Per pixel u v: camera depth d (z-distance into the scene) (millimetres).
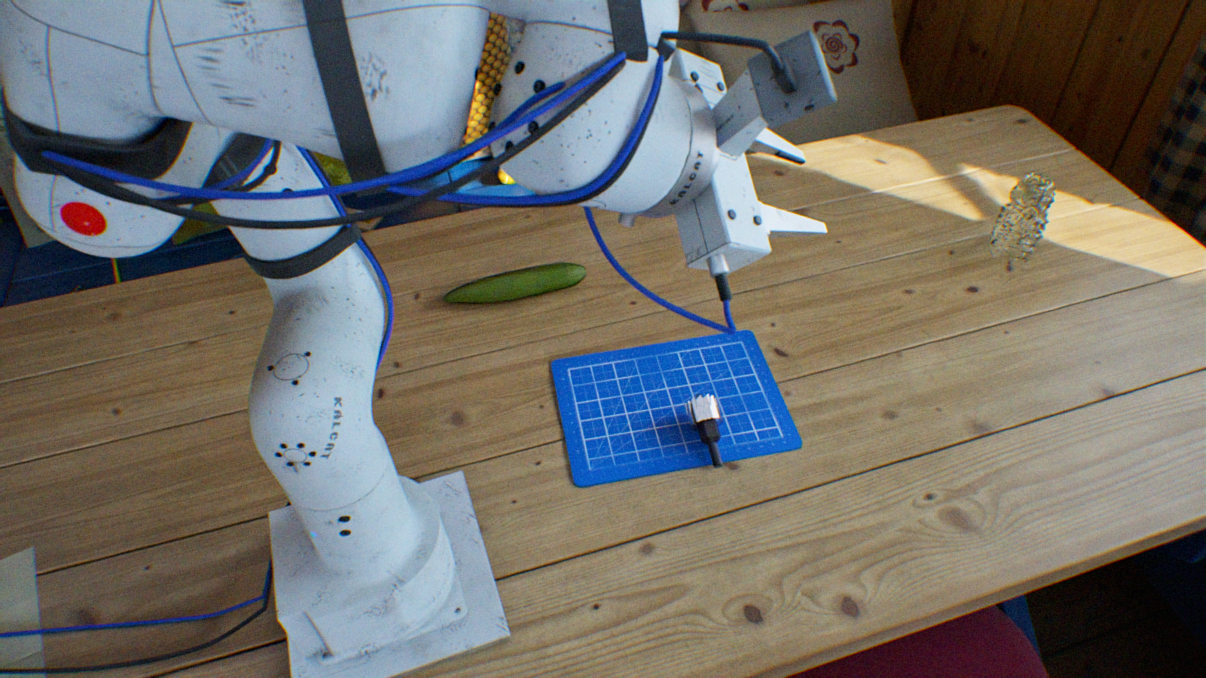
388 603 645
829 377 899
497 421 866
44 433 867
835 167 1186
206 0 331
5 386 917
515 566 746
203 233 1580
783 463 820
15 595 733
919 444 832
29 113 352
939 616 717
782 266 1033
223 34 334
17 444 857
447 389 900
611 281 1020
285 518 686
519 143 356
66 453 848
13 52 331
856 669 934
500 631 690
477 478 815
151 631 707
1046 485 793
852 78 1636
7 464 840
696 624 703
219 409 886
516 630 702
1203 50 1258
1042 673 937
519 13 397
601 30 369
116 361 941
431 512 688
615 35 367
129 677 678
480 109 1630
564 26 371
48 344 964
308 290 577
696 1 1706
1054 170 1171
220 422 873
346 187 346
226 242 1579
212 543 769
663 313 977
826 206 1120
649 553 752
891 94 1665
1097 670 1399
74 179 363
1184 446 821
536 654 687
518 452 837
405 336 960
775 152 546
